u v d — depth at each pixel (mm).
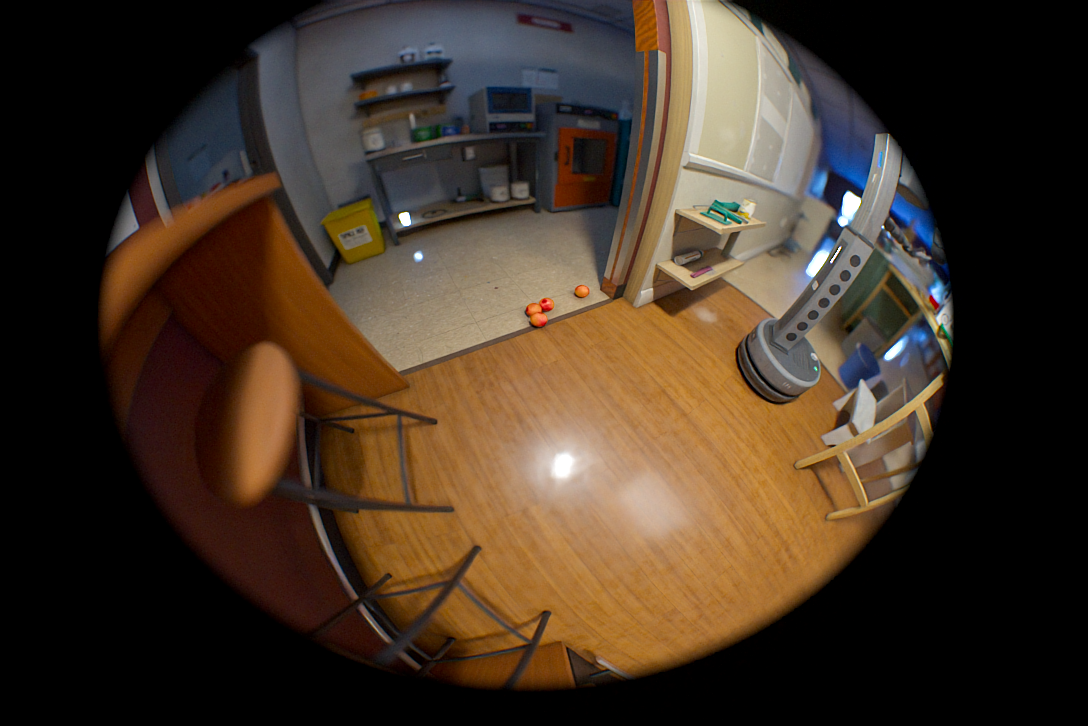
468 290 1316
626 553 416
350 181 1643
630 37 947
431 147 1316
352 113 1114
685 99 389
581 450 700
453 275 1432
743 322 1083
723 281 1371
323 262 1378
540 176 1887
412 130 1503
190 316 232
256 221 253
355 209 1369
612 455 678
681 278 890
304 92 651
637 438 712
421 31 592
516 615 255
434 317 1168
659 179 706
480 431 759
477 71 1218
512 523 526
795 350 667
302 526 305
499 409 820
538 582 363
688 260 950
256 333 399
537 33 897
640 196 763
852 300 878
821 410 604
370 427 748
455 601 289
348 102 998
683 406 780
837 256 356
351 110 1083
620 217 913
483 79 1318
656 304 1199
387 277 1466
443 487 609
